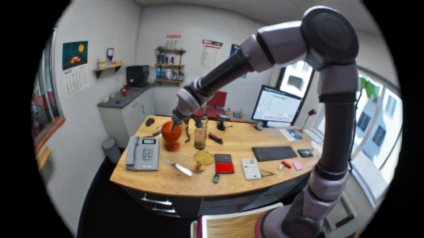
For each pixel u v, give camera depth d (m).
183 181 0.457
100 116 0.997
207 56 1.998
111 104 0.990
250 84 2.440
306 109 1.421
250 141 0.837
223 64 0.222
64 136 0.315
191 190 0.425
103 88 0.996
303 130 1.196
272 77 2.357
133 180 0.372
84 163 0.579
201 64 2.066
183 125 0.783
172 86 2.201
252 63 0.178
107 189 0.738
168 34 1.626
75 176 0.356
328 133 0.122
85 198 0.373
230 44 1.923
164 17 1.406
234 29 1.757
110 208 0.557
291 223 0.141
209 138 0.788
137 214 0.689
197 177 0.495
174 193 0.390
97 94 0.886
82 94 0.596
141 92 1.517
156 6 1.215
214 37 1.811
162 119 0.881
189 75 2.146
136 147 0.493
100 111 0.968
